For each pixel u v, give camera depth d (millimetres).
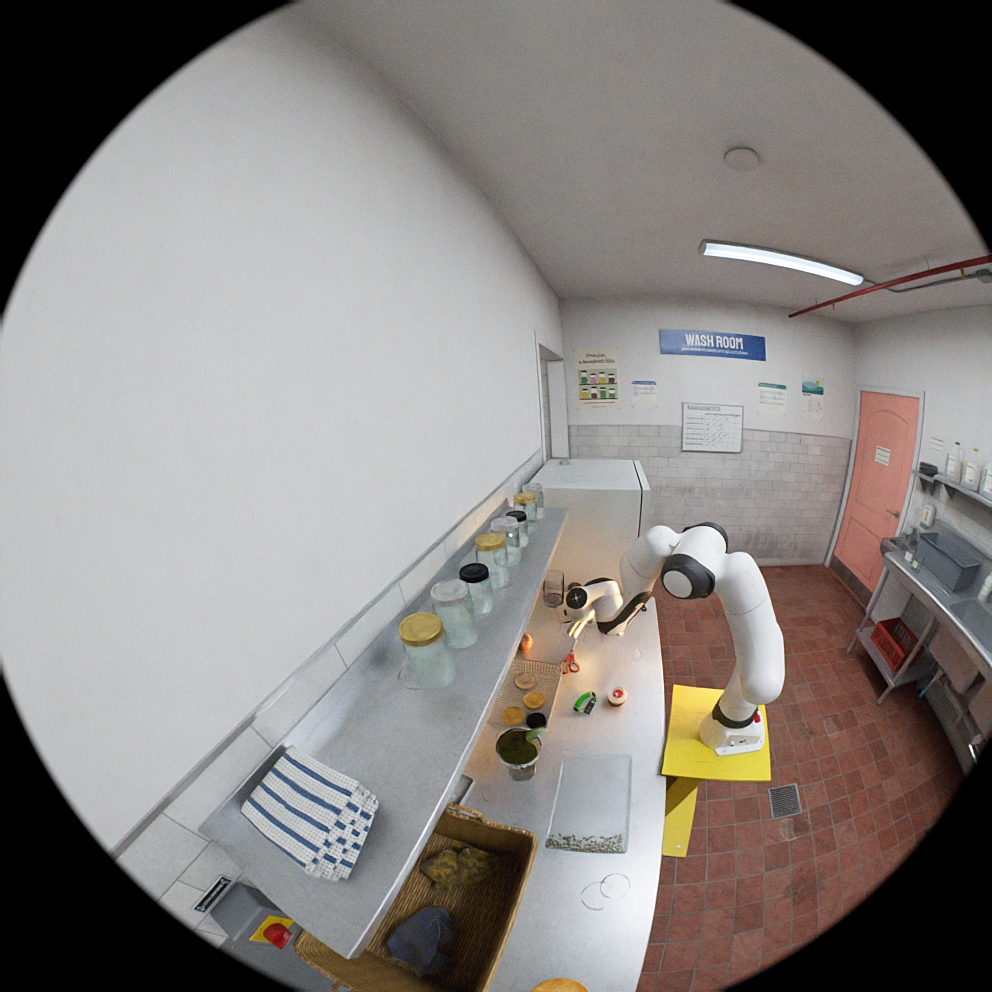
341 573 462
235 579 280
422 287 627
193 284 179
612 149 601
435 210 616
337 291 399
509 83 333
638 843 398
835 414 1994
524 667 1033
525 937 199
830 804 482
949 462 656
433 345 702
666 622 2304
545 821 504
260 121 129
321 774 234
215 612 246
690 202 837
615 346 2596
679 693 805
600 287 2212
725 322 2173
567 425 2949
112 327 103
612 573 1411
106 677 92
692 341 2344
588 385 2797
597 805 528
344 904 105
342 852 162
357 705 409
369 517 532
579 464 1736
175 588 200
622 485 1319
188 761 146
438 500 767
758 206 694
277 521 347
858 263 702
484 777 643
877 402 1505
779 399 2208
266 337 299
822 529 2365
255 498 314
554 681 978
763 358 2144
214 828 120
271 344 309
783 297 1656
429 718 397
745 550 2767
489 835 394
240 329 259
